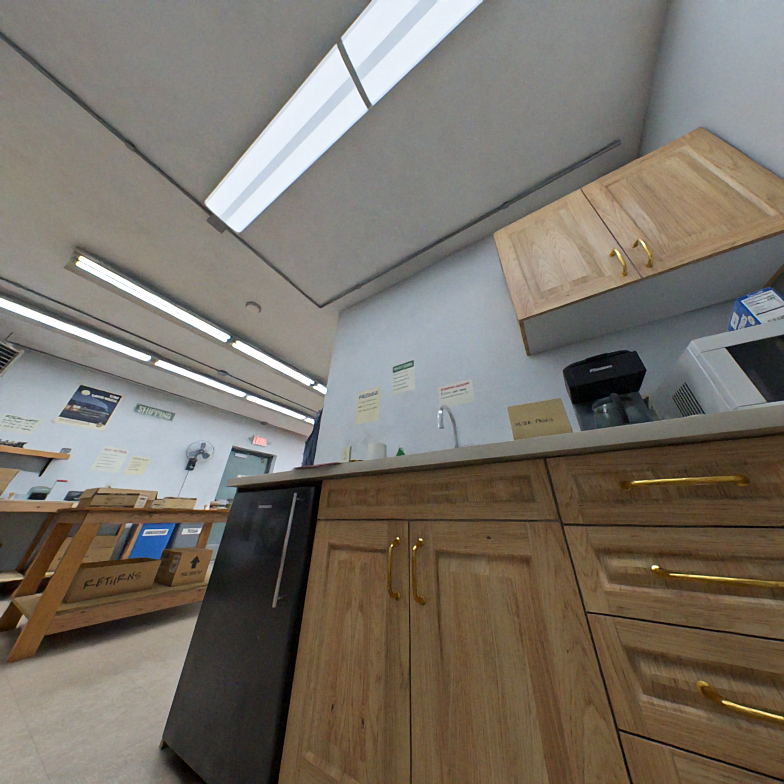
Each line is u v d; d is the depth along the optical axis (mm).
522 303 1111
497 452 611
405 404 1618
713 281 907
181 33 1096
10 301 2331
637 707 393
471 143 1415
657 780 360
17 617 1742
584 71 1187
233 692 748
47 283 2266
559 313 1050
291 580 805
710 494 448
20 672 1239
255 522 1012
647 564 450
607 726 400
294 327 2783
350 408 1878
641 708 391
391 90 1241
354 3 1031
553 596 493
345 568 750
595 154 1444
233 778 646
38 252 2001
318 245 1946
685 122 1095
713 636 384
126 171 1532
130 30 1089
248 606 853
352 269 2133
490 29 1085
